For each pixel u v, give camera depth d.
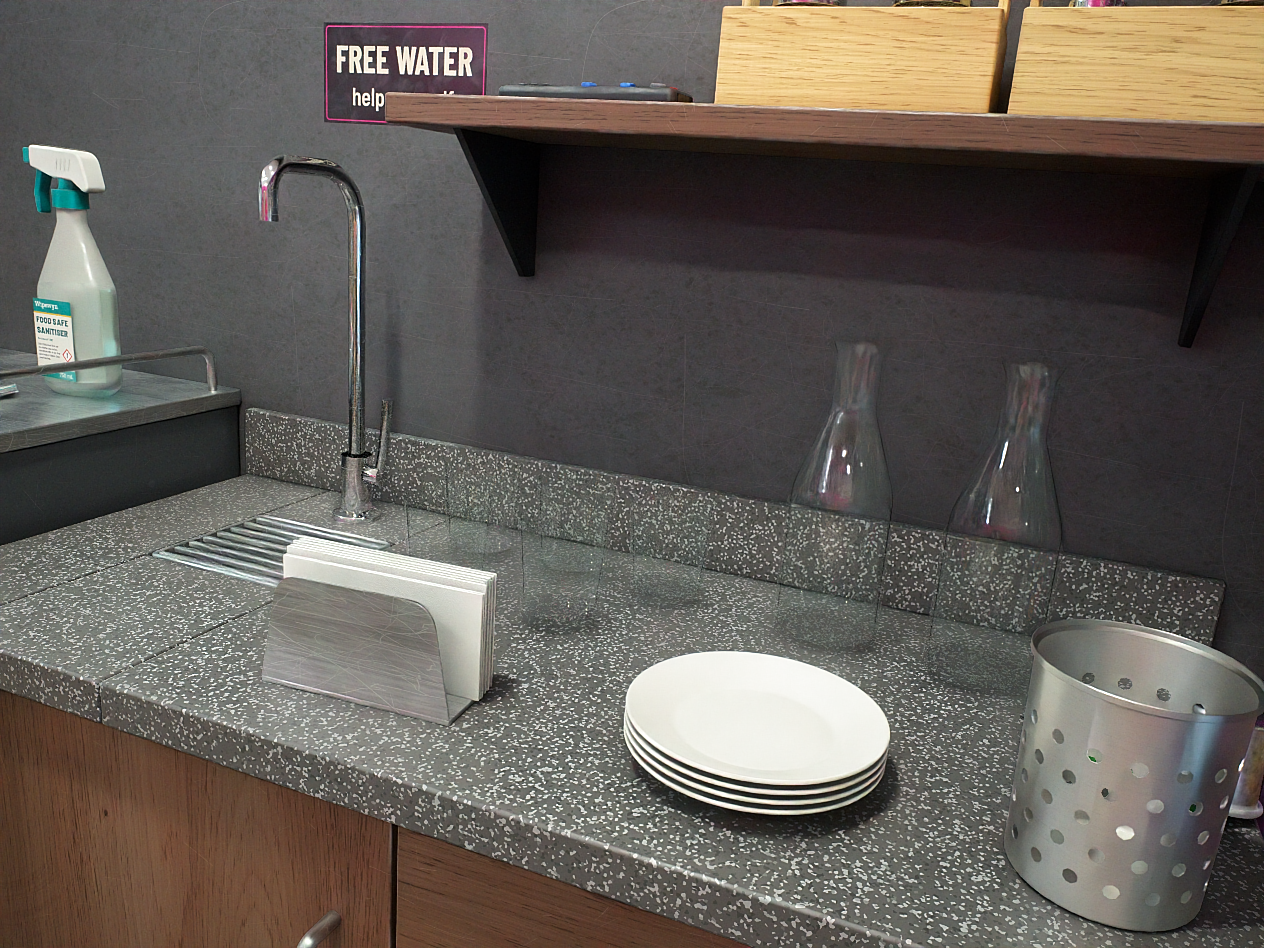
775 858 0.553
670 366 0.980
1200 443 0.818
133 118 1.169
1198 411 0.813
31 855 0.788
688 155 0.928
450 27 0.991
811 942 0.516
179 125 1.146
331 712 0.671
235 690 0.690
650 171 0.945
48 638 0.745
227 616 0.805
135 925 0.756
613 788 0.608
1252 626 0.832
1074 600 0.867
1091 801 0.507
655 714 0.638
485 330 1.051
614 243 0.975
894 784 0.636
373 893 0.652
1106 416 0.840
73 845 0.764
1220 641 0.844
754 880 0.533
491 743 0.648
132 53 1.150
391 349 1.101
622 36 0.928
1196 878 0.511
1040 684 0.533
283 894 0.685
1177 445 0.825
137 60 1.149
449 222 1.039
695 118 0.749
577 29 0.943
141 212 1.196
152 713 0.673
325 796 0.627
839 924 0.508
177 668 0.714
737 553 0.978
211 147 1.135
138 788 0.720
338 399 1.144
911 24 0.695
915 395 0.897
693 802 0.600
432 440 1.098
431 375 1.088
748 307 0.938
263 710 0.667
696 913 0.539
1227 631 0.840
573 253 0.994
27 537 0.968
